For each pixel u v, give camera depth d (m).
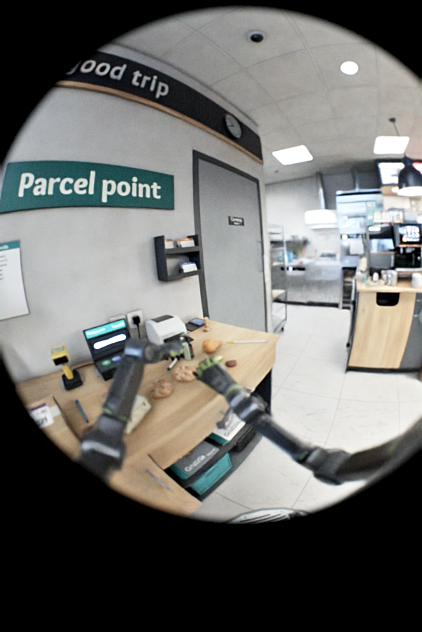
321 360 1.883
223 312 1.463
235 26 0.476
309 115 1.667
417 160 1.996
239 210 1.646
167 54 0.670
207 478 0.479
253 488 0.514
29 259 0.399
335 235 3.895
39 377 0.342
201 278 1.261
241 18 0.393
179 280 1.109
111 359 0.585
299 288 3.817
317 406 1.203
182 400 0.468
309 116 1.688
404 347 1.192
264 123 1.920
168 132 0.958
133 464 0.218
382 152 2.207
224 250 1.475
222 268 1.455
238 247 1.635
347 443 0.723
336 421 0.975
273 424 0.329
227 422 0.789
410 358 1.142
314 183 3.973
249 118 1.805
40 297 0.440
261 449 0.853
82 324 0.604
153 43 0.505
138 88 0.671
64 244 0.546
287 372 1.776
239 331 0.978
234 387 0.444
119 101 0.618
